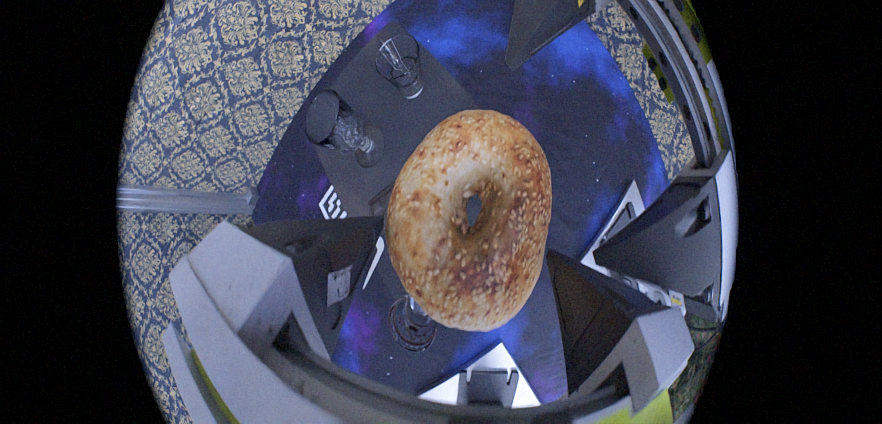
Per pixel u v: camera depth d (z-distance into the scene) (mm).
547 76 332
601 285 51
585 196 315
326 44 387
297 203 457
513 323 343
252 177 469
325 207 434
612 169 298
